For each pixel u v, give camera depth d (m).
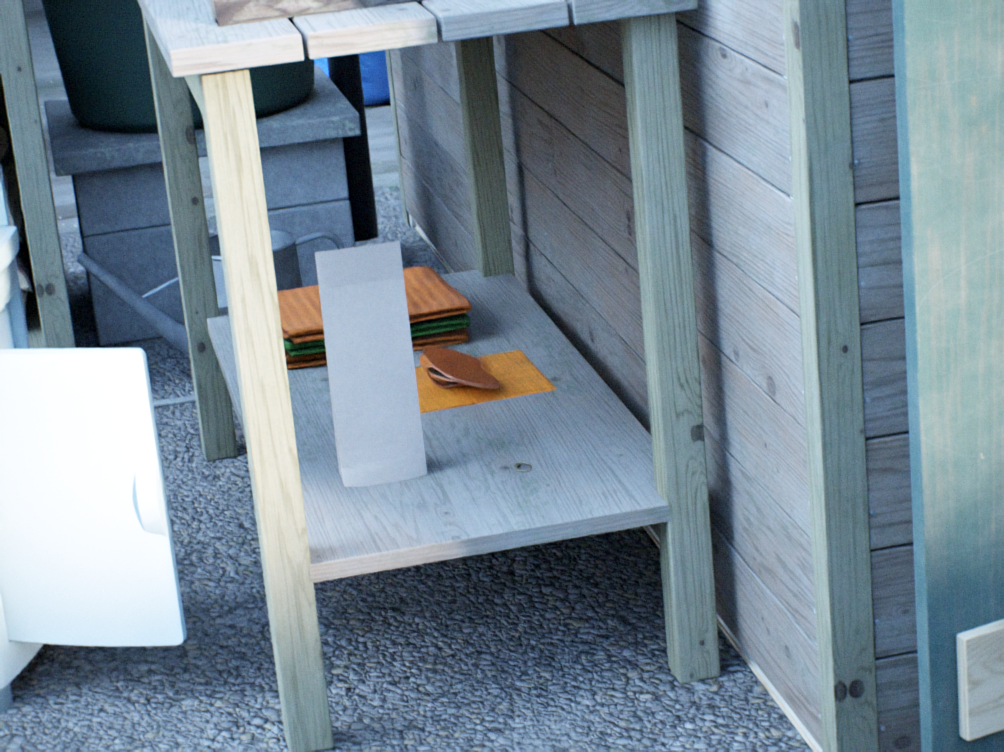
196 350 3.509
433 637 2.885
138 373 2.642
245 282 2.452
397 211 4.926
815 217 2.220
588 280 3.215
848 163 2.211
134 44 4.050
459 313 3.255
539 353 3.190
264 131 4.108
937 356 1.981
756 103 2.337
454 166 4.147
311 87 4.279
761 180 2.361
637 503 2.638
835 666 2.363
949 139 1.932
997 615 2.081
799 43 2.169
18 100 3.715
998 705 2.089
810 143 2.197
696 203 2.609
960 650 2.063
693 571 2.659
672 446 2.610
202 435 3.551
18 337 2.939
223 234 2.433
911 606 2.366
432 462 2.825
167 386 3.921
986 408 2.019
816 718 2.451
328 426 2.985
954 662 2.072
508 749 2.587
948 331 1.980
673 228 2.536
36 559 2.749
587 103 3.057
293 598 2.565
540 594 2.979
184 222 3.450
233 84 2.391
